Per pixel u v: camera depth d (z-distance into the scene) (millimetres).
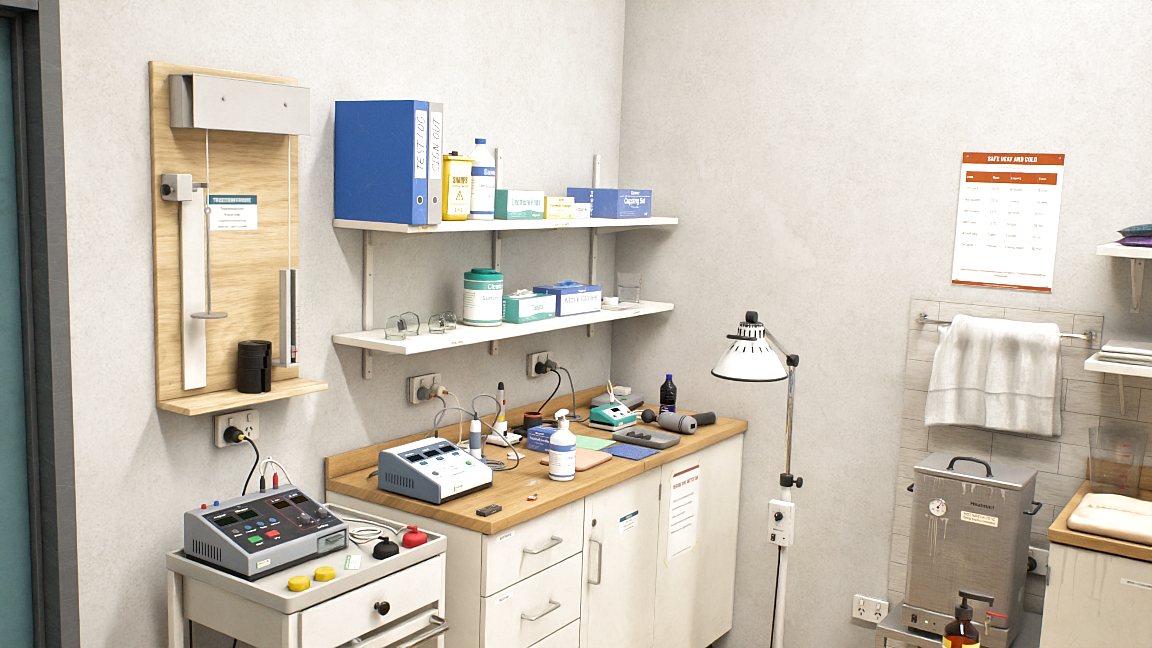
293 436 2853
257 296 2680
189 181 2410
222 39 2532
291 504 2577
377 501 2841
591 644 3122
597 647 3153
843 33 3519
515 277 3595
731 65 3756
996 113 3276
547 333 3788
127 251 2387
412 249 3159
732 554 3900
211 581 2362
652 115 3954
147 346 2456
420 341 2865
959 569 3039
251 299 2665
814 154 3616
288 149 2626
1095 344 3178
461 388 3421
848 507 3673
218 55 2528
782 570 3451
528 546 2794
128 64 2339
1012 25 3226
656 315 4029
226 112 2438
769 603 3880
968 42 3301
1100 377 3179
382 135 2748
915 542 3104
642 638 3384
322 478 2958
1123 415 3154
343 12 2836
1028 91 3218
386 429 3151
